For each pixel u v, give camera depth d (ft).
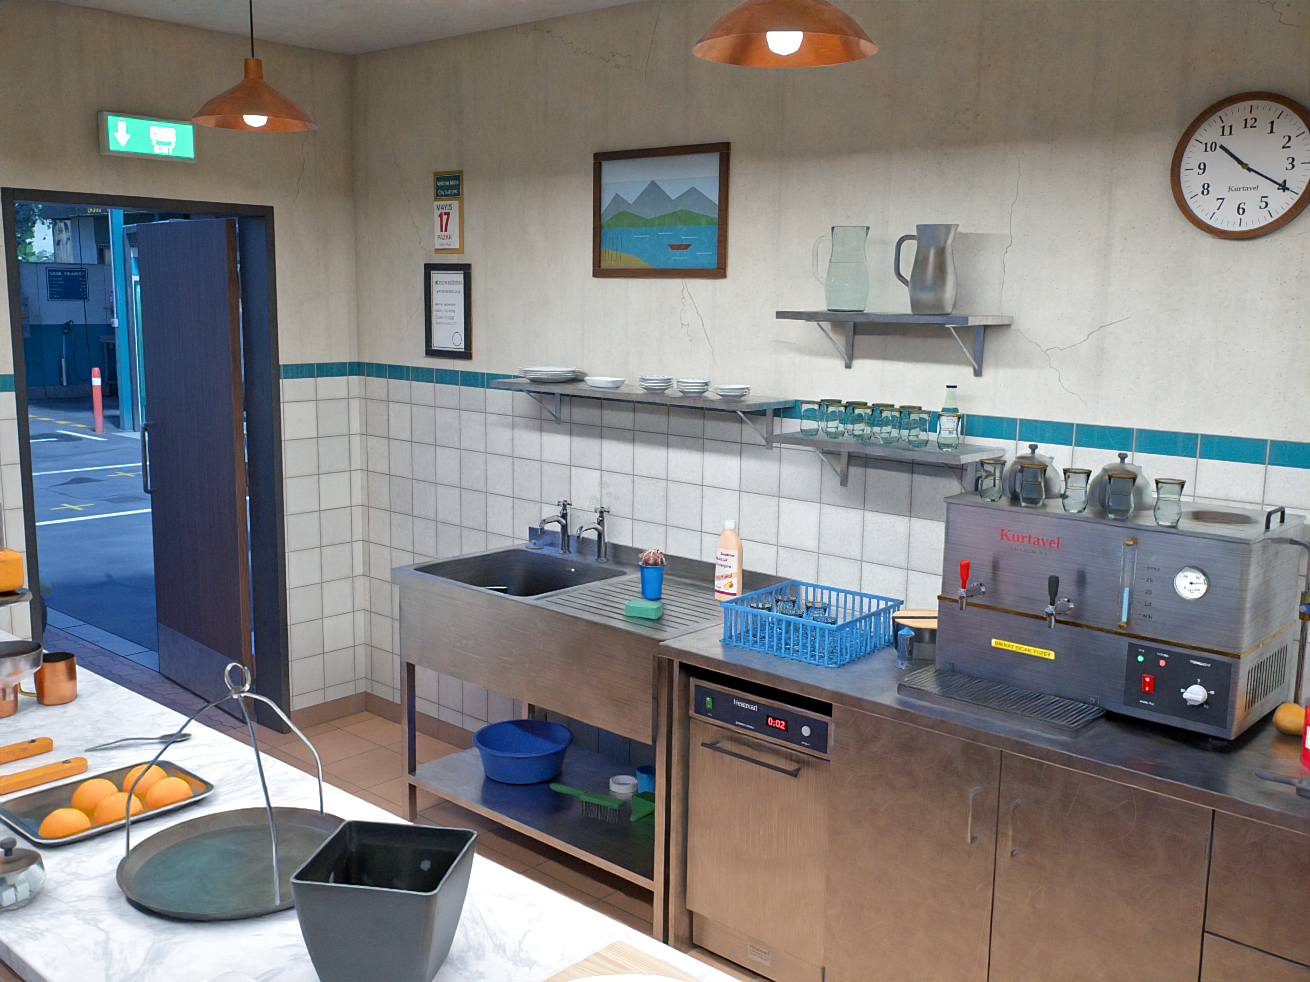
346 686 17.273
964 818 8.929
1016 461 9.683
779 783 10.270
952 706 9.072
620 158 13.118
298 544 16.428
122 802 6.829
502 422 14.946
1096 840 8.281
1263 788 7.739
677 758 10.859
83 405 59.391
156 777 7.239
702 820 10.895
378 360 16.464
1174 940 8.006
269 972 5.372
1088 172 9.912
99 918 5.809
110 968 5.392
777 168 11.889
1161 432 9.753
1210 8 9.190
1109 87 9.733
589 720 11.526
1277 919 7.569
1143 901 8.113
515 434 14.813
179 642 18.285
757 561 12.574
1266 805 7.483
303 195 15.874
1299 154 8.863
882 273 11.251
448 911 5.246
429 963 5.096
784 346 12.061
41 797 7.032
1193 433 9.593
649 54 12.791
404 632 13.312
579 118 13.548
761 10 6.648
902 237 10.610
